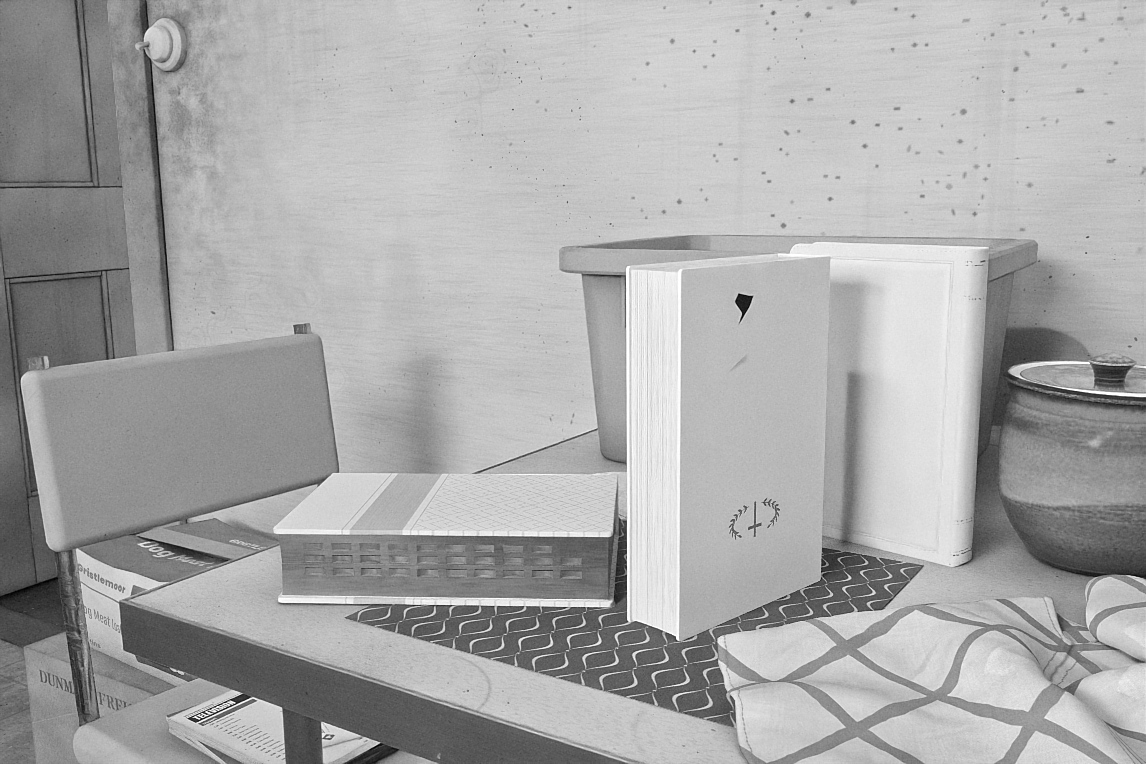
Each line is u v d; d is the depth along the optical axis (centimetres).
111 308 293.9
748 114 130.4
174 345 197.0
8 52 264.4
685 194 136.6
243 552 166.2
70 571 112.1
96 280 290.5
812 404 67.5
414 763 104.2
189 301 192.7
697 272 58.5
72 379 111.9
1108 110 109.5
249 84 175.9
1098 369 71.3
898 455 74.6
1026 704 49.1
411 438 168.7
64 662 166.1
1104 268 111.9
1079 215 112.4
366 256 167.8
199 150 185.0
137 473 117.0
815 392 67.5
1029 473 70.4
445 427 164.5
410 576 67.4
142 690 156.3
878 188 123.3
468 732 53.8
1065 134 111.9
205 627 64.3
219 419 124.8
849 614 60.6
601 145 142.1
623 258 94.1
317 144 169.8
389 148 161.9
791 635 58.5
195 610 67.0
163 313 194.6
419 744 55.8
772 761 48.2
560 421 152.6
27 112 269.9
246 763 101.5
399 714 56.3
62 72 277.2
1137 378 73.9
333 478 78.4
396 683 56.8
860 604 66.5
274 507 188.9
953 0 115.8
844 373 76.7
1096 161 110.8
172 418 120.3
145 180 191.3
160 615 66.5
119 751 107.6
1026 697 49.4
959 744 49.0
